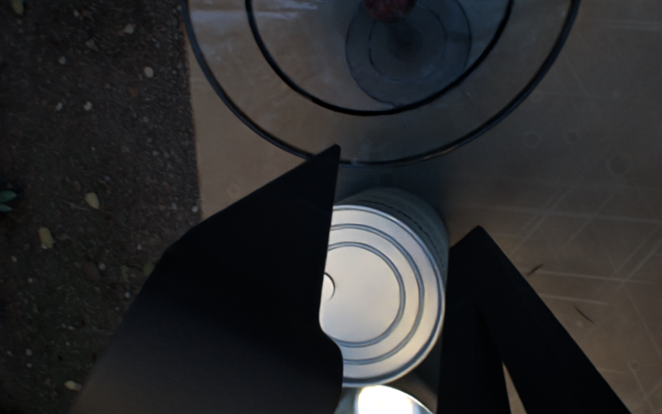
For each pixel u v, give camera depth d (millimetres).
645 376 296
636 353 296
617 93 285
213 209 346
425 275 210
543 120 295
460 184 309
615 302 296
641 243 290
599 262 296
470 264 118
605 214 293
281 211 76
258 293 58
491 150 303
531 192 301
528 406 90
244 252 63
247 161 338
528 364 94
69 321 1526
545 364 91
